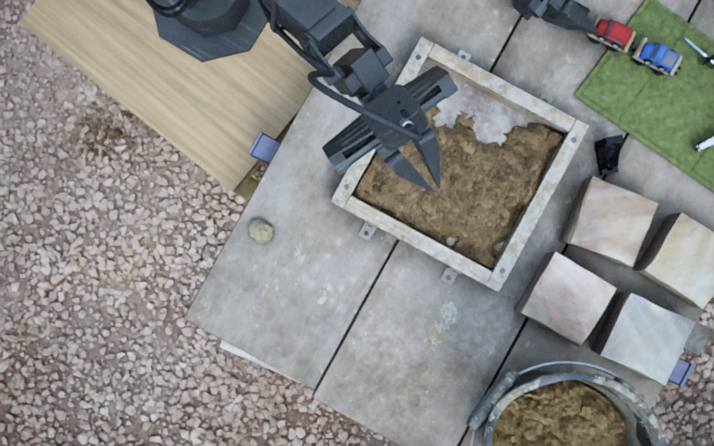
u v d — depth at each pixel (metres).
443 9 1.043
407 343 1.027
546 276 0.983
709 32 1.041
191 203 1.825
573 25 0.884
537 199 0.986
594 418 0.877
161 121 1.181
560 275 0.983
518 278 1.029
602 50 1.040
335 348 1.027
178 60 1.184
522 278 1.029
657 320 0.979
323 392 1.025
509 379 0.856
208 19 1.103
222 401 1.808
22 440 1.811
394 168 0.715
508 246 0.984
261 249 1.032
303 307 1.029
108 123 1.835
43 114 1.840
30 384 1.809
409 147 0.995
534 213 0.985
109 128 1.835
